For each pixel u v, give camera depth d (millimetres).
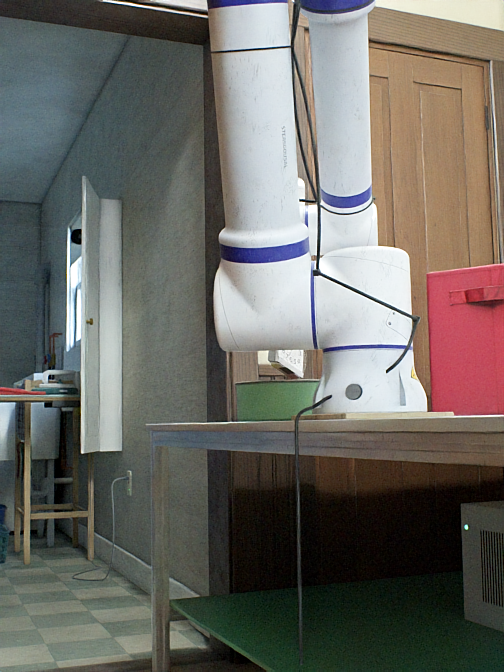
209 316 2803
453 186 3022
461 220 3024
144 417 3808
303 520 2656
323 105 1470
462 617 2087
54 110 5284
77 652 2688
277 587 2614
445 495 2877
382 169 2921
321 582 2675
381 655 1760
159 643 2309
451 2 3101
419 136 2996
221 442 1888
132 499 3993
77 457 5092
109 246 4303
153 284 3710
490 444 1008
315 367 2745
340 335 1436
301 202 1777
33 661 2586
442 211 2993
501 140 3093
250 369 2644
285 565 2626
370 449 1267
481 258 3029
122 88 4415
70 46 4392
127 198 4236
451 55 3074
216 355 2727
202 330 3040
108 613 3252
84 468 5194
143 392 3835
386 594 2390
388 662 1707
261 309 1444
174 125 3452
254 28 1309
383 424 1215
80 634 2922
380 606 2235
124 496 4152
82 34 4259
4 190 7047
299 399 1795
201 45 2937
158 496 2351
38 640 2845
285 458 2666
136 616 3195
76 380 4325
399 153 2950
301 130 2797
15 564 4450
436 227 2977
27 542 4459
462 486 2906
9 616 3214
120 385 4250
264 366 2662
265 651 1810
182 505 3225
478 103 3098
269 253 1411
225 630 2003
